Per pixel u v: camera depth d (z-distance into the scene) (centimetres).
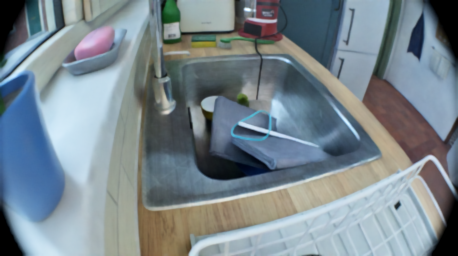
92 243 9.7
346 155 41.3
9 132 5.7
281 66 77.0
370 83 270.2
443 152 164.6
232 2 86.0
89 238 9.6
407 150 168.7
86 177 12.4
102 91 20.2
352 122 49.7
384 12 139.3
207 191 34.9
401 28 223.2
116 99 21.0
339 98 58.2
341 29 148.7
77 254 8.2
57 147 14.0
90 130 15.7
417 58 209.7
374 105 225.6
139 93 51.3
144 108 51.1
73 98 19.3
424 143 176.8
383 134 47.1
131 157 36.0
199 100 79.4
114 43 29.4
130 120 38.9
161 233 28.9
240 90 80.8
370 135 46.6
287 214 32.1
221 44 79.0
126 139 34.3
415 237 24.6
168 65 68.1
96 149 14.5
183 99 53.7
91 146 14.4
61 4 25.8
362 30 150.8
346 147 50.3
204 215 31.8
